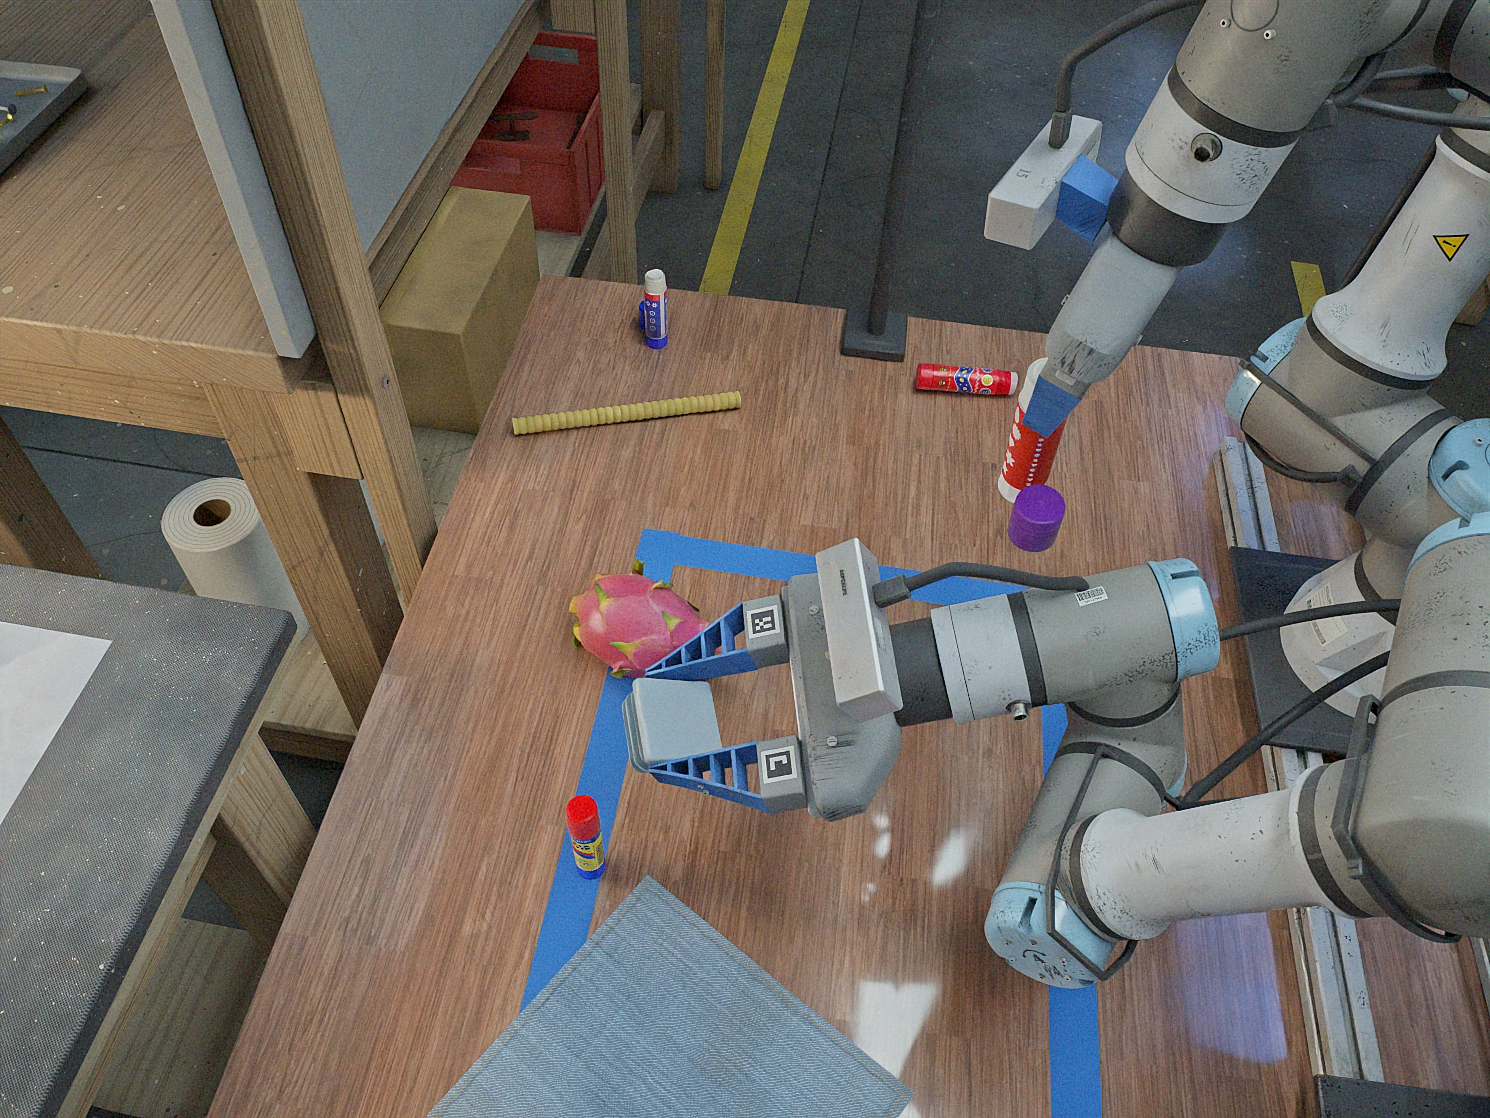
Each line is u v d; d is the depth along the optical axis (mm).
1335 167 2692
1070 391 577
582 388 1042
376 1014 690
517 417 1015
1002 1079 680
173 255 888
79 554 1255
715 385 1051
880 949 727
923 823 784
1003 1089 676
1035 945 556
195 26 633
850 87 2829
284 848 943
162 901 690
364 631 1173
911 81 886
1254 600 871
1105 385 1072
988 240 2448
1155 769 608
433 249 1678
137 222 913
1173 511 974
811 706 601
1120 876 532
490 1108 658
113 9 1134
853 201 2519
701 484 973
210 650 778
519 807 780
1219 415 1052
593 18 1439
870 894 750
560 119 2267
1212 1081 683
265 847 908
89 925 656
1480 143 628
